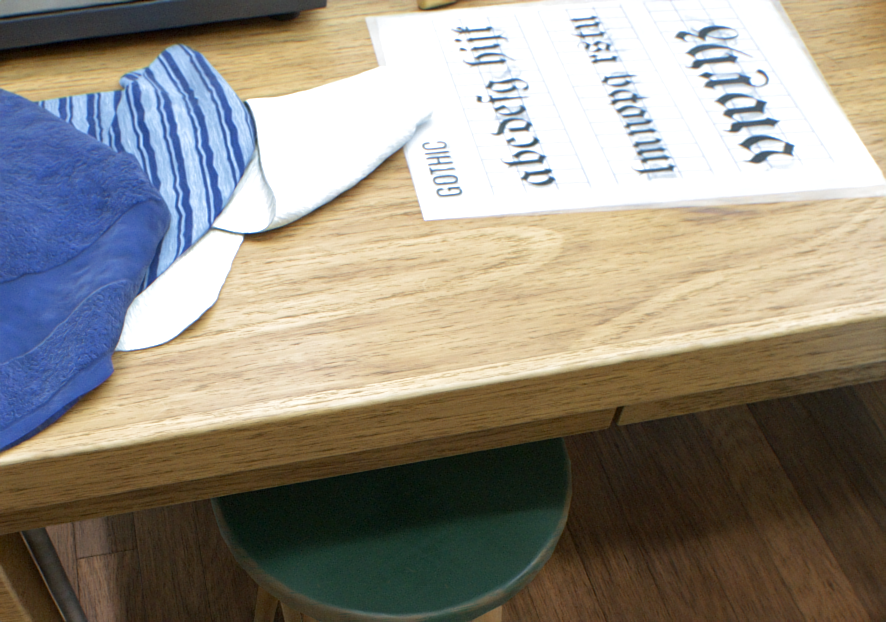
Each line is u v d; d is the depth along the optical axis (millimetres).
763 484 1360
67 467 453
